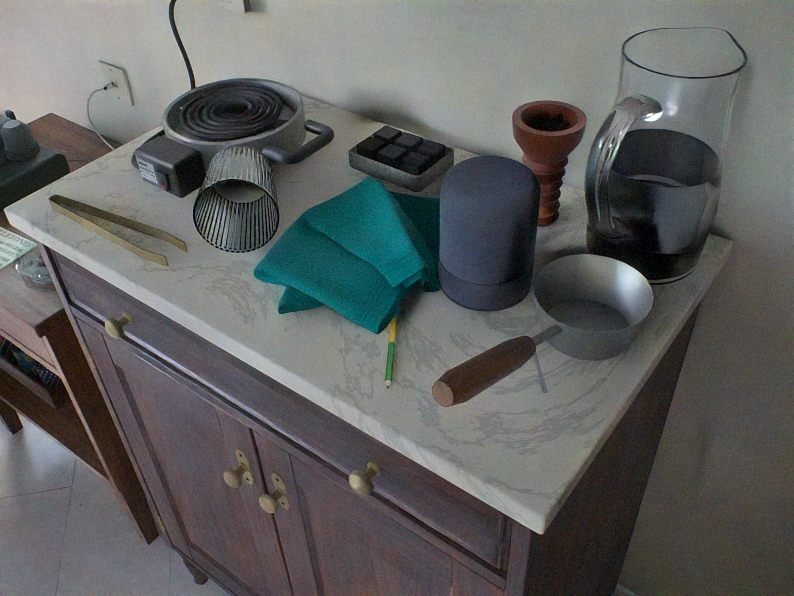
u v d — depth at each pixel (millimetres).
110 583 1441
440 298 733
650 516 1142
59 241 828
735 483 999
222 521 1081
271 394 748
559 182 787
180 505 1179
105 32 1317
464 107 930
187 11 1151
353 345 689
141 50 1281
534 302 723
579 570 866
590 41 783
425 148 887
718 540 1080
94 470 1379
